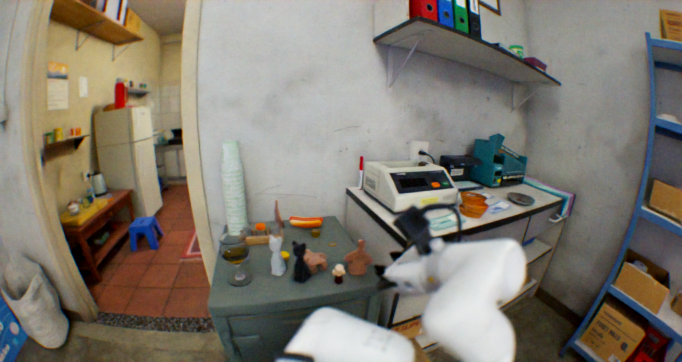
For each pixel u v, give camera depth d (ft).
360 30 2.762
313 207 3.291
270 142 2.889
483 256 0.758
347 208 3.345
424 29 2.121
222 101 2.586
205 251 2.993
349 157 3.228
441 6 1.969
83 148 5.099
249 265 2.168
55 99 3.436
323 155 3.122
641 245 1.529
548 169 3.744
